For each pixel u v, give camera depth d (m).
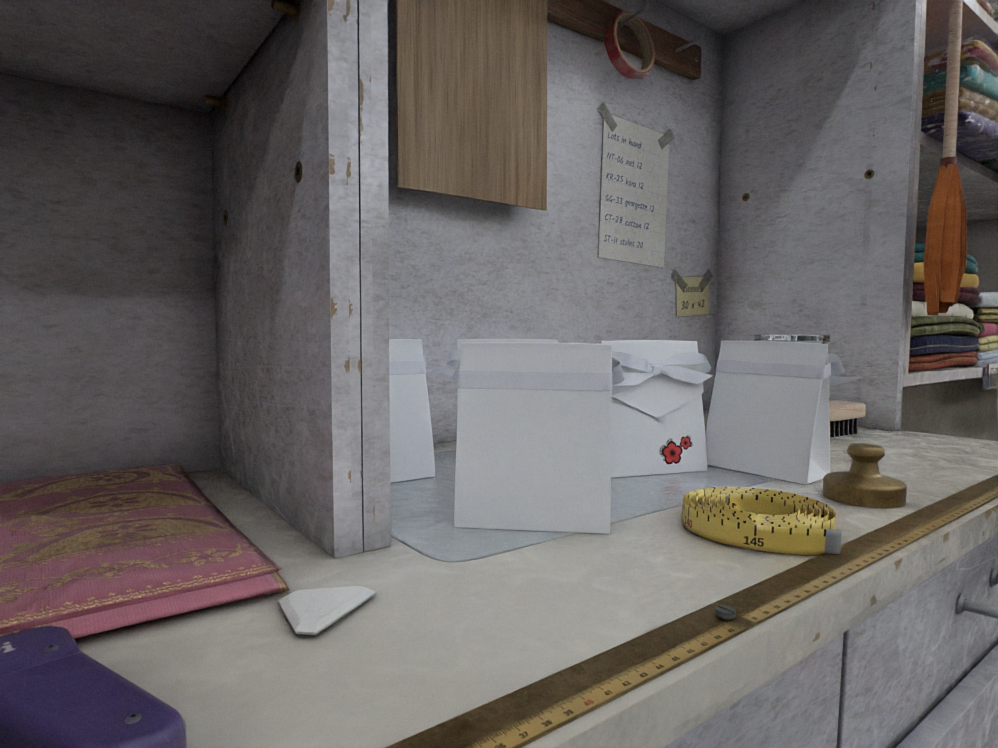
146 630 0.272
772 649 0.278
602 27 0.841
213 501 0.481
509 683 0.233
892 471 0.596
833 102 0.894
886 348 0.851
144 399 0.553
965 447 0.725
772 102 0.969
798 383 0.560
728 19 0.978
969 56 0.805
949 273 0.782
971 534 0.445
